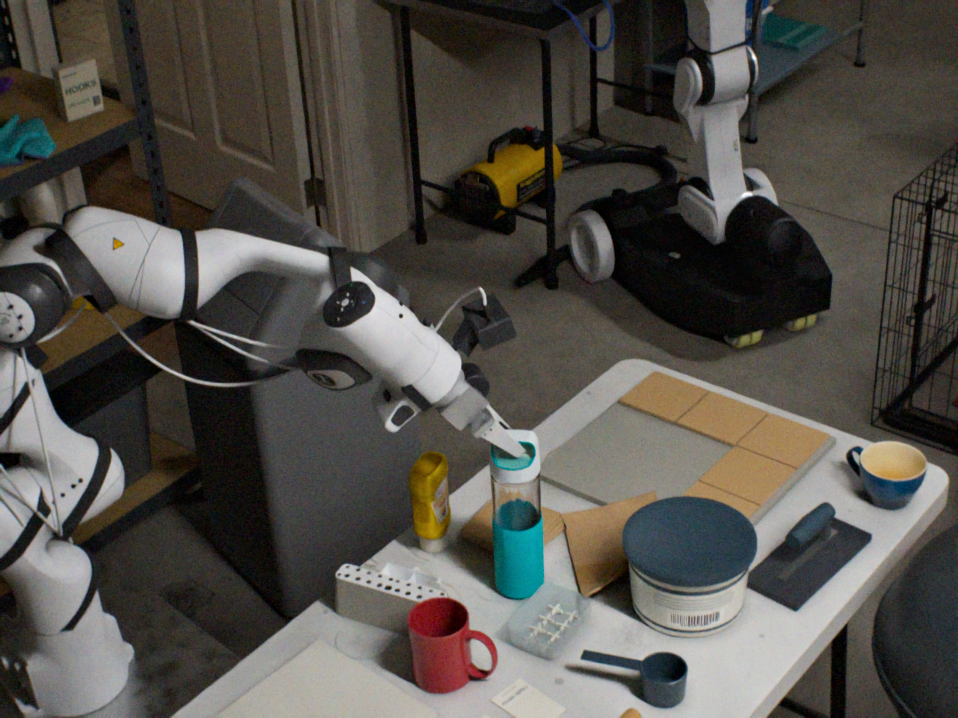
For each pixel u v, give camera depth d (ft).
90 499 7.084
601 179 16.491
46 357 6.822
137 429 11.601
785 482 7.960
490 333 6.548
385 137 15.029
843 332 13.784
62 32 20.793
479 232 15.619
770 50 17.676
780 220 13.091
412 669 6.918
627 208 14.393
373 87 14.675
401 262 15.172
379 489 10.884
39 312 6.336
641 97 18.227
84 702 7.496
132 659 7.818
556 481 8.061
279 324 9.778
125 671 7.705
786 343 13.673
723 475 7.996
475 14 13.504
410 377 6.490
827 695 10.133
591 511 7.857
